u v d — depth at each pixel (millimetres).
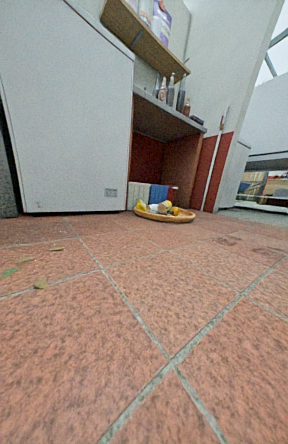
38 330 229
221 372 203
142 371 192
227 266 478
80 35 712
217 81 1479
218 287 368
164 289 340
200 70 1604
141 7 1253
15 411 160
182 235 748
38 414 158
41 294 294
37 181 752
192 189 1783
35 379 179
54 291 304
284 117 1791
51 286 317
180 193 1802
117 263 429
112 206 1044
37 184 756
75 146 806
